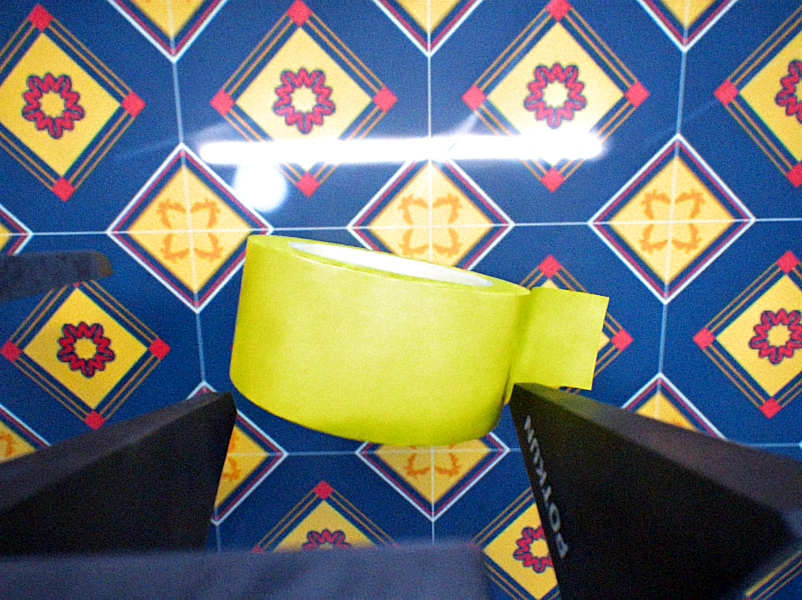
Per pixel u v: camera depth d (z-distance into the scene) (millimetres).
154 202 185
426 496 206
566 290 182
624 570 80
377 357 108
